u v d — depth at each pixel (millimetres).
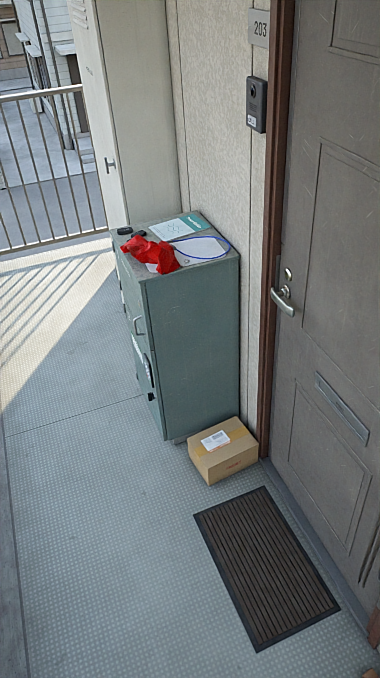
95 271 3614
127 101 1972
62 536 2011
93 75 2056
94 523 2047
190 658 1644
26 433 2448
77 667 1644
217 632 1700
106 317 3163
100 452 2330
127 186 2177
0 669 1653
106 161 2128
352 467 1493
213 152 1782
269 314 1701
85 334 3039
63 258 3792
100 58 1851
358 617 1689
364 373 1289
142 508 2088
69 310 3249
